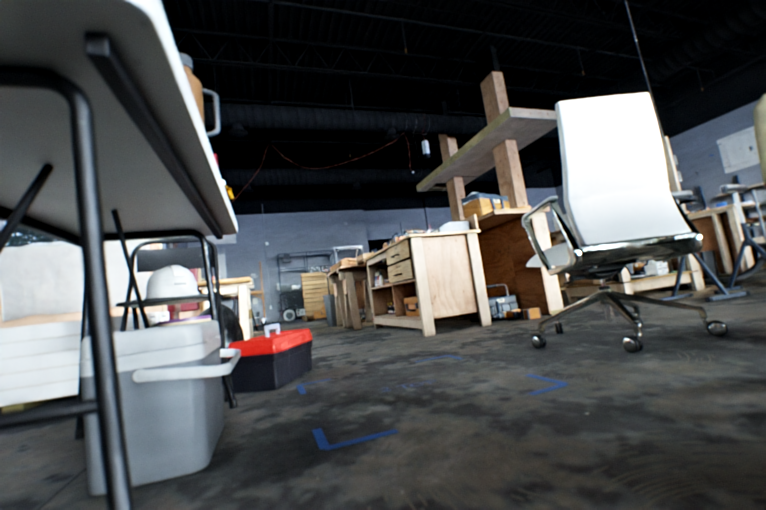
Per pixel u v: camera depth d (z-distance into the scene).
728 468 0.535
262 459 0.808
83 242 0.416
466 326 2.956
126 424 0.750
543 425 0.795
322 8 4.419
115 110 0.545
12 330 1.746
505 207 3.538
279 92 6.787
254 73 6.146
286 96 6.947
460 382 1.249
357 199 11.667
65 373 1.785
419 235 2.726
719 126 7.550
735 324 1.578
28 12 0.359
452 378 1.320
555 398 0.959
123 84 0.447
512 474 0.610
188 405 0.793
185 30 4.935
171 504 0.651
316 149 9.511
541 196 11.779
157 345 0.791
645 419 0.751
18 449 1.089
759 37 6.721
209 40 5.246
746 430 0.641
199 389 0.814
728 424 0.674
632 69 7.442
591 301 1.634
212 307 1.290
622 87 6.721
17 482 0.830
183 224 1.240
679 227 1.416
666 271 3.354
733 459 0.556
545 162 12.094
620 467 0.584
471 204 3.398
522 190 5.848
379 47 5.856
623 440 0.674
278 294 10.382
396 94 7.314
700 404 0.785
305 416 1.089
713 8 5.864
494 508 0.523
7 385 1.703
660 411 0.780
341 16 5.127
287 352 1.620
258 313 9.512
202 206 0.985
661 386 0.935
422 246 2.751
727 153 7.458
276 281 10.426
